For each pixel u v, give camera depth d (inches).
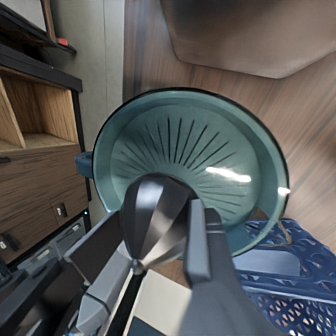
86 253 2.23
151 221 2.07
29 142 35.53
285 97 5.47
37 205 37.14
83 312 51.93
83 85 39.01
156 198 2.27
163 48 6.17
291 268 8.76
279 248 6.13
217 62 5.14
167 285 51.98
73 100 40.08
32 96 41.18
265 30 3.14
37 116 44.06
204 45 4.33
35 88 40.09
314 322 8.44
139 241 2.00
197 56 5.11
